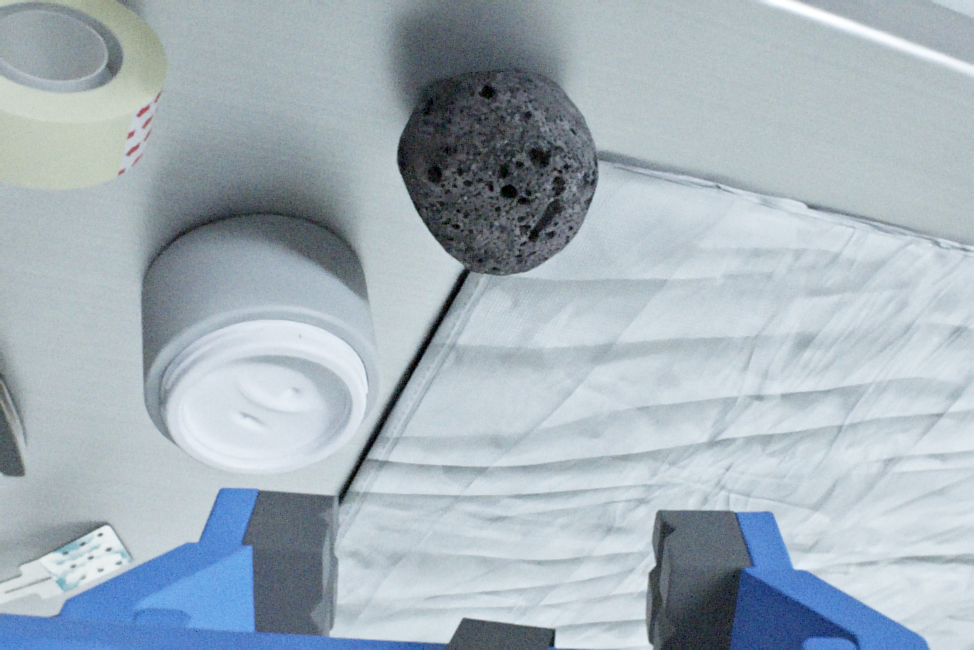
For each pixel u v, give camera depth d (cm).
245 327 37.3
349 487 49.0
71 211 38.3
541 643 12.8
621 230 42.4
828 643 14.5
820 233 44.1
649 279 44.1
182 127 37.1
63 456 45.5
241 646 12.6
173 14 34.5
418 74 37.3
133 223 39.1
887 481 54.9
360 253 41.5
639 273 43.8
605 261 43.2
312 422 40.3
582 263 43.1
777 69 39.4
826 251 44.8
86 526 48.3
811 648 14.4
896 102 41.2
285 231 39.3
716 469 52.0
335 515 17.6
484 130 34.6
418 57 36.9
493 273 37.6
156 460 46.4
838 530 56.8
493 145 34.6
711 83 39.4
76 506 47.4
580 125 36.6
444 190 35.2
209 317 37.0
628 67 38.4
